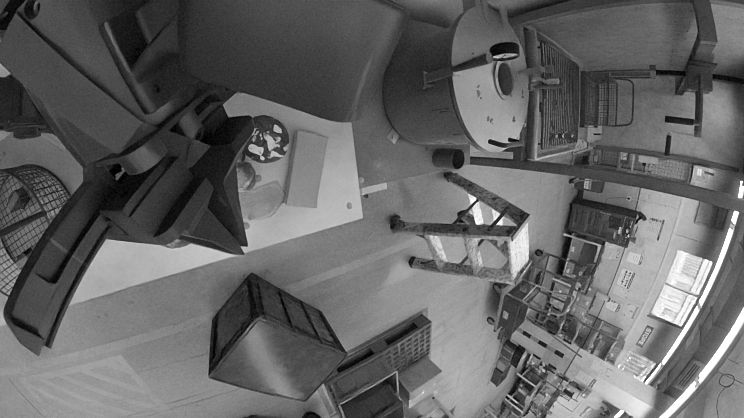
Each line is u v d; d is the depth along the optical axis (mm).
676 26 353
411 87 600
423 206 1750
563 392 4460
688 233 2211
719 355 692
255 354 899
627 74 1104
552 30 750
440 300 2224
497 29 484
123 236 64
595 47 831
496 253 2584
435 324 2310
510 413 6470
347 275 1559
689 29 317
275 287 1303
